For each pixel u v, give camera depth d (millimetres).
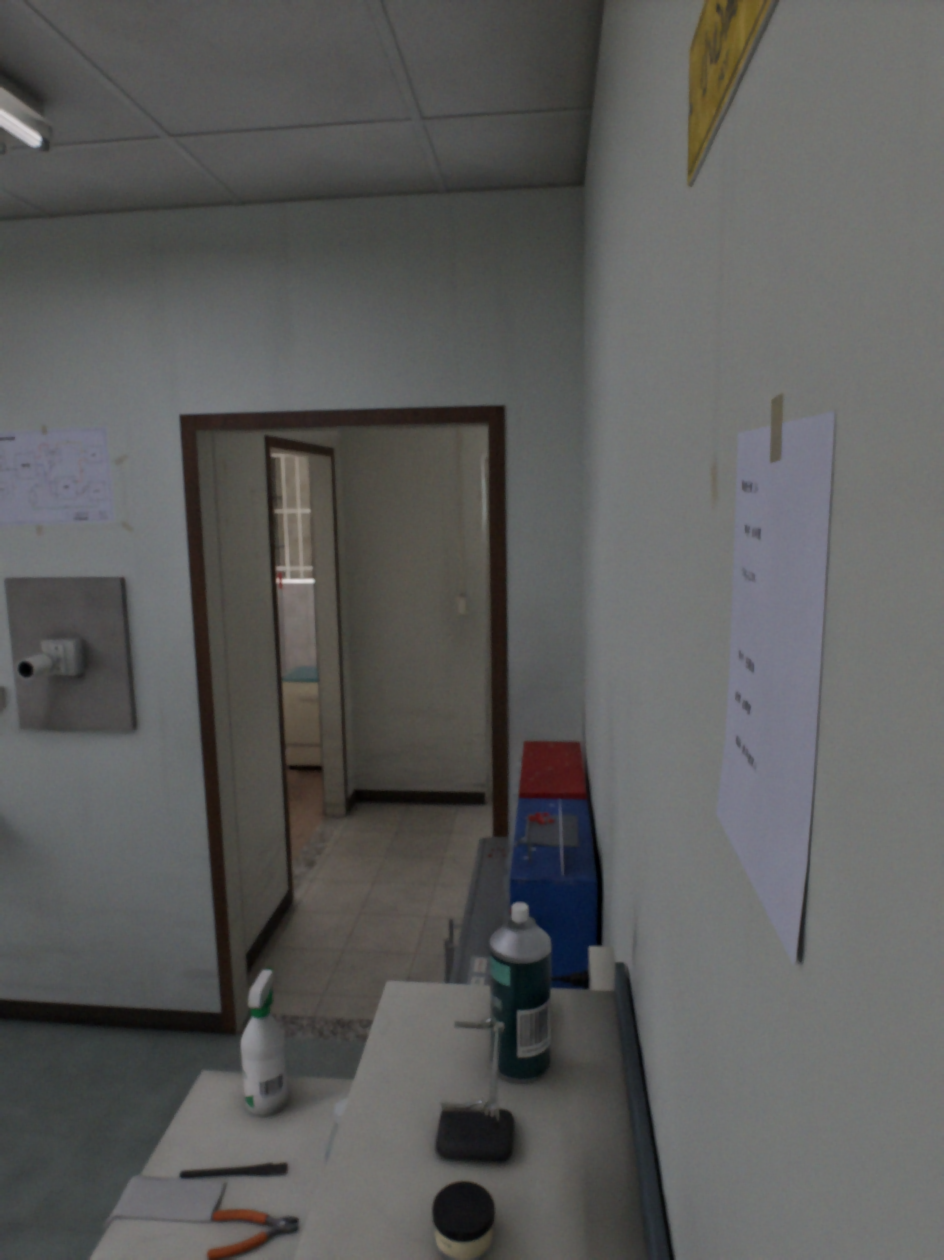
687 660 586
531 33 1514
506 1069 875
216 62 1595
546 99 1777
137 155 2026
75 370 2521
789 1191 329
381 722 4884
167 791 2710
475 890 2079
